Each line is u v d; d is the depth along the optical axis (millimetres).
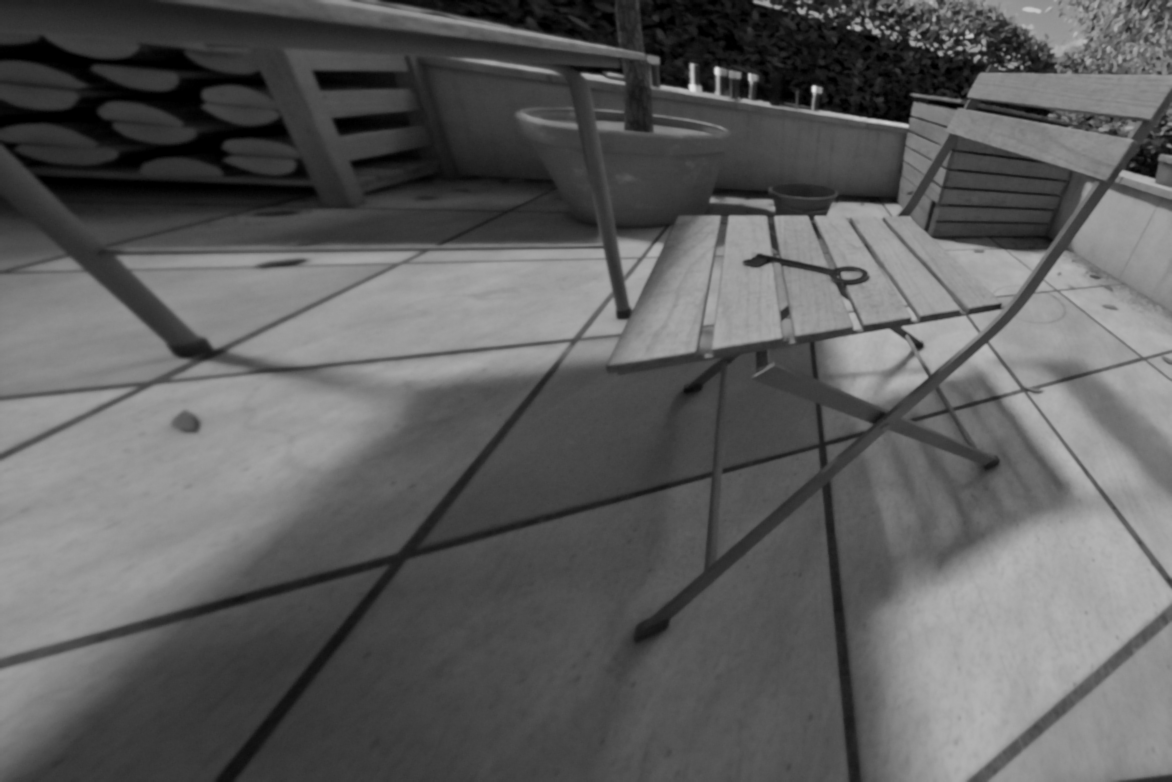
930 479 582
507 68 1264
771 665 369
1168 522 587
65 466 414
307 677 316
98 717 283
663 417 599
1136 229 1507
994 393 790
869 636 401
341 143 984
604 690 336
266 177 956
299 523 405
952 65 2327
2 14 127
